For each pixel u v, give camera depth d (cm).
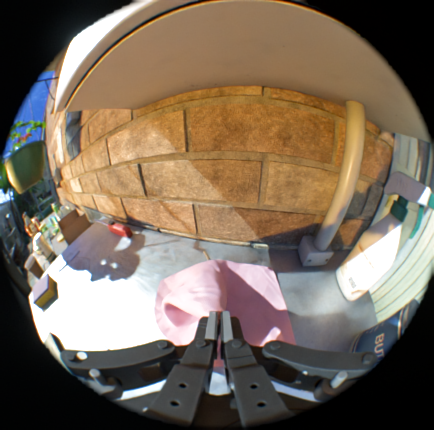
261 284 17.4
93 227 30.3
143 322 11.3
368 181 12.6
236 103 14.0
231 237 26.0
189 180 21.6
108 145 21.0
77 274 14.1
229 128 15.9
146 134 18.4
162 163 21.0
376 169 10.5
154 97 12.9
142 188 24.7
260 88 11.7
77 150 24.5
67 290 9.4
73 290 10.3
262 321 12.1
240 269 20.0
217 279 13.3
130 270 19.4
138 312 12.5
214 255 24.1
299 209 19.8
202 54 5.1
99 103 7.5
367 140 9.2
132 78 6.1
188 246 26.2
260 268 19.6
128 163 23.0
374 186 12.1
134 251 23.9
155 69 6.0
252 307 14.3
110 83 5.0
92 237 26.0
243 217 22.9
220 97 13.9
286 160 16.6
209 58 5.8
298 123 13.0
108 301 12.3
